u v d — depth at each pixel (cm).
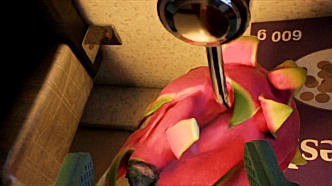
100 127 52.4
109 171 19.3
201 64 46.2
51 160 39.4
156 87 52.7
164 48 45.1
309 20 36.6
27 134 36.1
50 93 38.7
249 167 18.0
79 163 18.0
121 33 44.5
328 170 28.7
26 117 36.8
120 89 53.8
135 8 40.5
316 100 32.0
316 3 35.3
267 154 17.4
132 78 52.0
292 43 35.8
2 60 41.6
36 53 41.1
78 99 43.5
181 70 48.1
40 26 40.7
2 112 37.7
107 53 48.3
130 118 50.8
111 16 42.4
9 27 42.0
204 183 20.0
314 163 29.3
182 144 17.0
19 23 41.1
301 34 36.0
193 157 19.1
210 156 19.6
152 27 42.5
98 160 50.4
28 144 36.0
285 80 21.1
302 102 32.3
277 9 36.7
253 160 17.2
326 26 35.6
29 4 38.1
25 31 42.0
